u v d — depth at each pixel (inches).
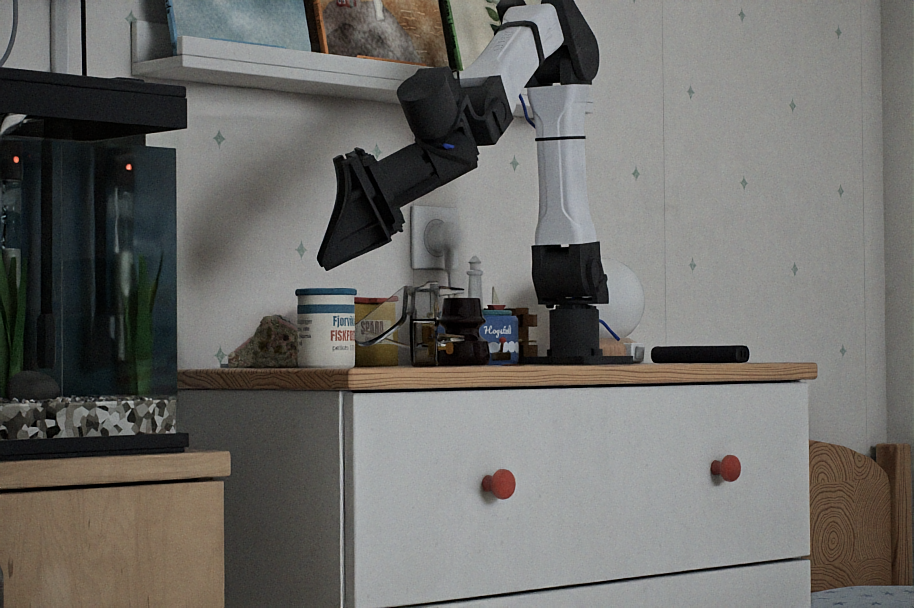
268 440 88.75
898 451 138.75
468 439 89.73
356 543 85.08
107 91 79.54
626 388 97.08
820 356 136.88
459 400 89.41
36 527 76.40
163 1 100.22
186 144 100.96
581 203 102.67
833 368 137.86
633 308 110.40
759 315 132.40
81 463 77.66
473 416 89.97
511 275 116.60
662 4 126.48
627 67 124.04
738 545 102.64
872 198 141.54
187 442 81.76
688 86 128.02
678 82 127.35
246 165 103.53
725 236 130.18
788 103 135.15
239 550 90.02
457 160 91.48
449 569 88.72
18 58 94.43
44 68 95.39
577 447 94.59
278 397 88.33
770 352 133.11
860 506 136.39
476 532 89.92
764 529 104.14
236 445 90.27
